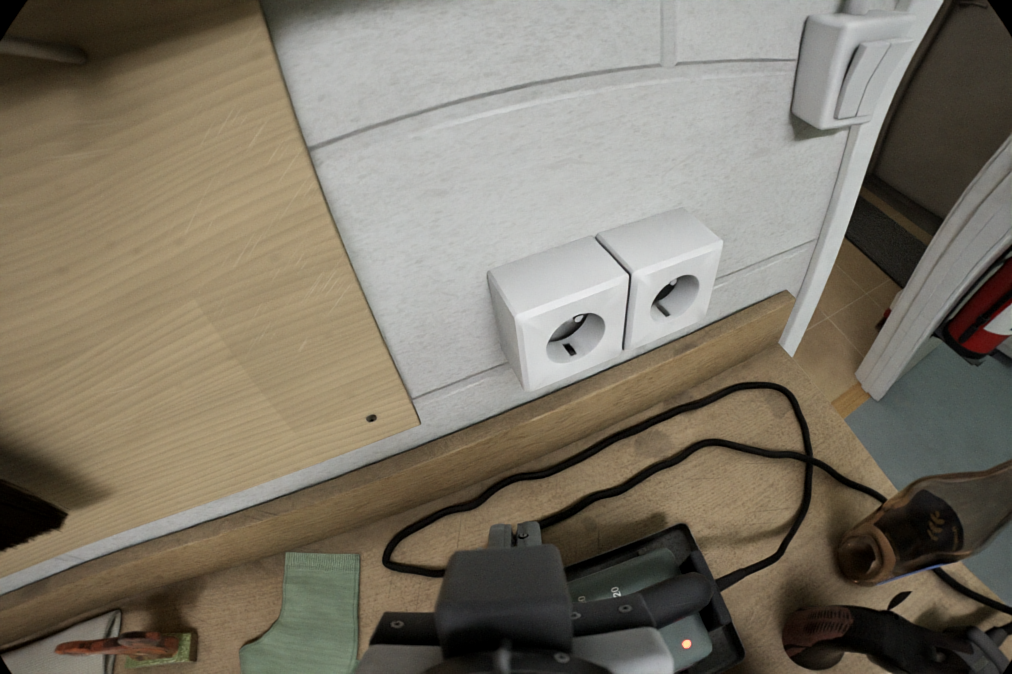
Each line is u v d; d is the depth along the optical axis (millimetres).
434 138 218
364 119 197
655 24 208
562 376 316
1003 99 1540
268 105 161
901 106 1923
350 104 189
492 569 116
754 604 319
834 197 374
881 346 1250
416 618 127
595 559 352
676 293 329
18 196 133
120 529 295
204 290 205
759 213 353
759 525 365
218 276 204
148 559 325
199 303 208
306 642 331
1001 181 758
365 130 201
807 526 353
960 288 913
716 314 433
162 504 296
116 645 275
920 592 289
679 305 325
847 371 1436
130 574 331
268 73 151
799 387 450
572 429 426
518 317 263
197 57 133
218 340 228
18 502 190
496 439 387
